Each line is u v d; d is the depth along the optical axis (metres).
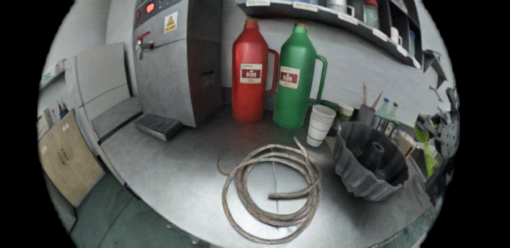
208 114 0.470
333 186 0.219
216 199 0.204
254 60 0.353
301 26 0.293
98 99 0.459
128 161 0.237
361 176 0.149
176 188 0.210
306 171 0.268
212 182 0.238
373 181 0.121
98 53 0.329
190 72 0.318
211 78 0.439
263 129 0.431
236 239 0.138
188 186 0.220
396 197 0.118
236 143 0.359
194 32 0.276
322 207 0.179
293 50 0.313
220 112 0.539
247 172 0.257
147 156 0.272
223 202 0.191
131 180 0.191
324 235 0.126
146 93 0.397
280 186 0.235
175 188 0.209
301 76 0.341
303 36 0.300
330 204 0.181
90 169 0.530
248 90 0.401
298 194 0.201
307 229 0.145
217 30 0.384
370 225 0.102
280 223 0.153
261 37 0.338
